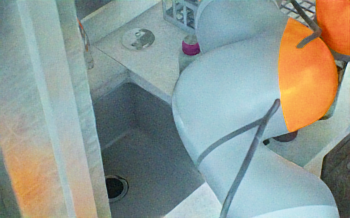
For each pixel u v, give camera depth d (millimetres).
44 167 740
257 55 944
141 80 1681
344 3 995
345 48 1081
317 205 878
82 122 750
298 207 870
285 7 1821
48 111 689
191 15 1826
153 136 1778
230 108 932
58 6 644
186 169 1711
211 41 1104
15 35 623
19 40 630
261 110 935
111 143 1777
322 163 1618
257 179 892
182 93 964
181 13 1817
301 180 895
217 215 1390
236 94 932
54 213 792
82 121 749
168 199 1651
